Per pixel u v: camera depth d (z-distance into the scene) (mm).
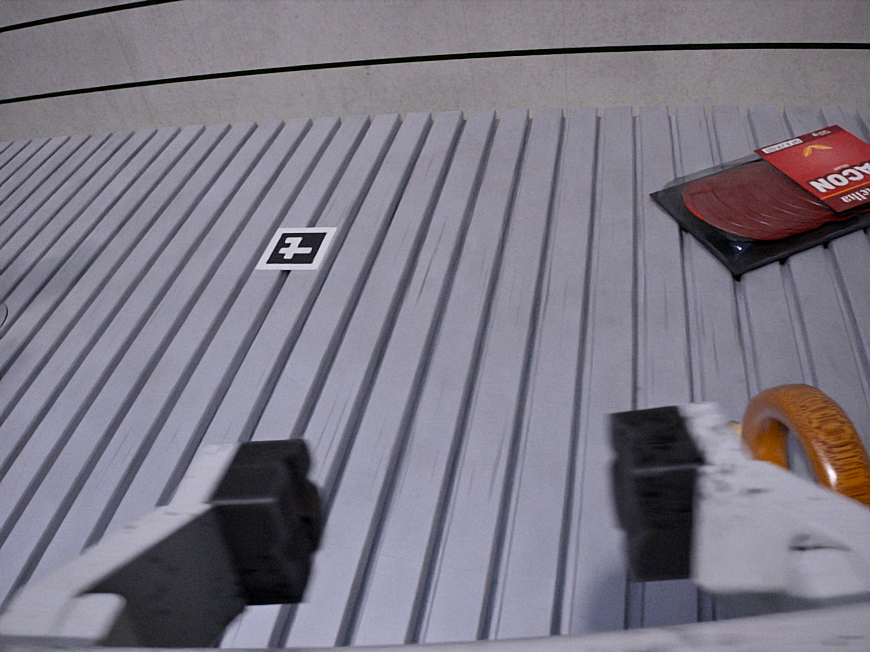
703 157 634
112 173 802
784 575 70
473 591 368
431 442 446
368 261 602
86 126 1043
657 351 471
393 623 361
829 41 737
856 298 477
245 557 87
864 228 547
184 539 80
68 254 690
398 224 628
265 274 604
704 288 509
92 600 67
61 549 424
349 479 434
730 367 451
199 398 506
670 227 567
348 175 705
